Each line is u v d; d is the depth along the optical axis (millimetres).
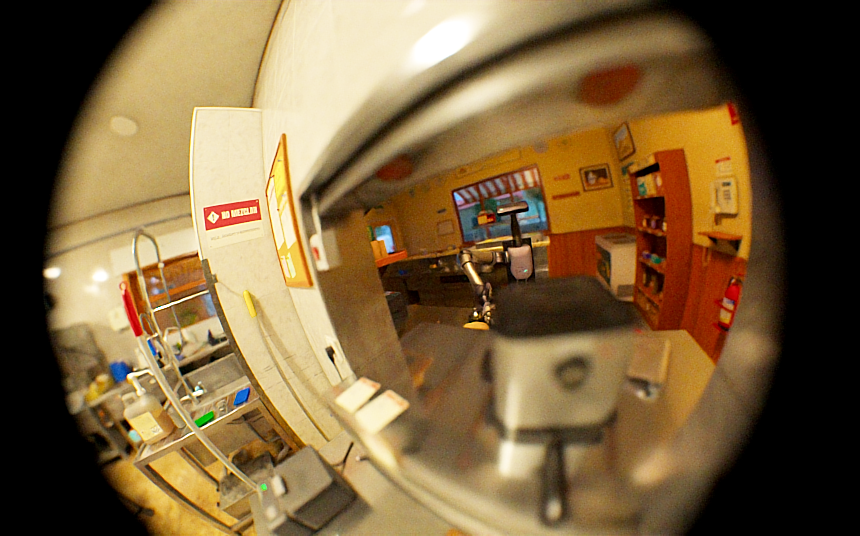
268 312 752
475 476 169
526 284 333
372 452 244
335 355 571
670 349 172
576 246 2629
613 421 132
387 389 412
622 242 1998
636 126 923
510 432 220
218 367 1035
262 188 736
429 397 361
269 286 769
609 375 133
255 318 675
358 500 235
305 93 299
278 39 383
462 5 81
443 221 4270
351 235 548
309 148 332
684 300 680
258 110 640
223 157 550
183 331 1393
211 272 546
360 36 161
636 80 55
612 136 1537
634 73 74
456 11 87
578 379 135
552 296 252
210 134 469
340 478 277
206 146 468
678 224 649
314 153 322
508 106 206
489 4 67
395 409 342
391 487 270
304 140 342
